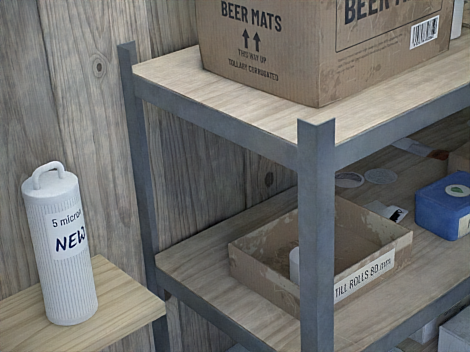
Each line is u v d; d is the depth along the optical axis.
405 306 1.333
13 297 1.332
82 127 1.319
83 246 1.218
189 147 1.493
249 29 1.162
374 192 1.668
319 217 1.054
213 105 1.158
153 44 1.358
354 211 1.503
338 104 1.139
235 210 1.638
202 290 1.396
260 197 1.676
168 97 1.228
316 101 1.120
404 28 1.197
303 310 1.149
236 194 1.624
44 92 1.250
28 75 1.223
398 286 1.382
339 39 1.101
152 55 1.368
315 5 1.051
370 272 1.361
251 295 1.377
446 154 1.790
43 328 1.257
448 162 1.649
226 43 1.214
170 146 1.461
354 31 1.117
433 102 1.142
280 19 1.107
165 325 1.587
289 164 1.056
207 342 1.720
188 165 1.507
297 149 1.030
